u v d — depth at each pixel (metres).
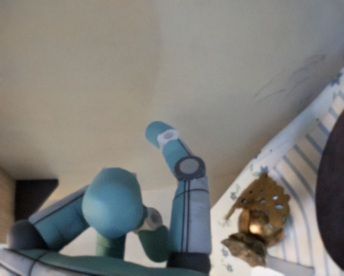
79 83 0.136
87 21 0.090
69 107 0.156
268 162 0.193
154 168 0.378
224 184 0.687
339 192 0.086
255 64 0.172
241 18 0.115
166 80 0.167
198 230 0.056
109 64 0.131
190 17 0.110
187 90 0.189
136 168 0.350
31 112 0.139
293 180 0.154
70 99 0.148
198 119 0.250
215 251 0.286
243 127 0.323
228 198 0.266
